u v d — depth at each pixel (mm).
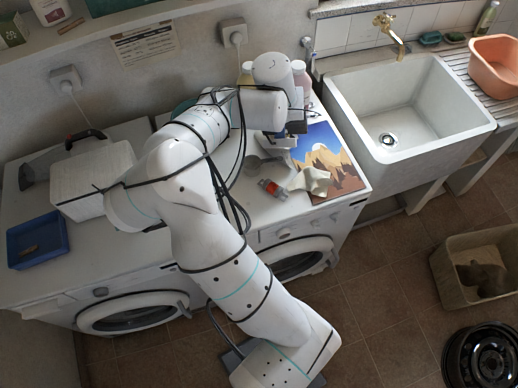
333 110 1286
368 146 1114
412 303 1668
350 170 1075
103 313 1068
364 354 1554
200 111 686
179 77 1200
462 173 1849
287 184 1048
